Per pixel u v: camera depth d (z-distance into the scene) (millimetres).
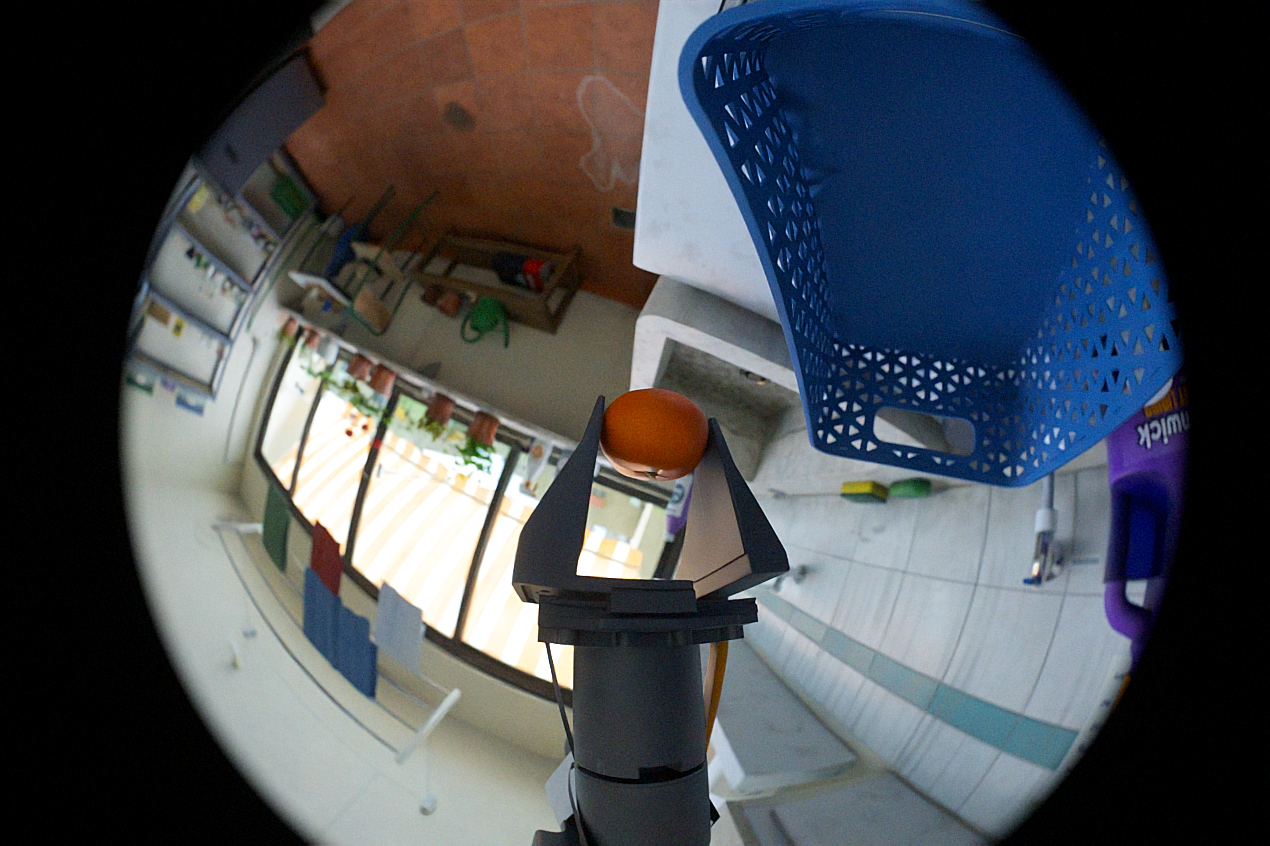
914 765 134
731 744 294
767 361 290
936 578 315
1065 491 128
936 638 256
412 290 1548
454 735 887
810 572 666
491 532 1419
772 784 216
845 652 423
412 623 742
